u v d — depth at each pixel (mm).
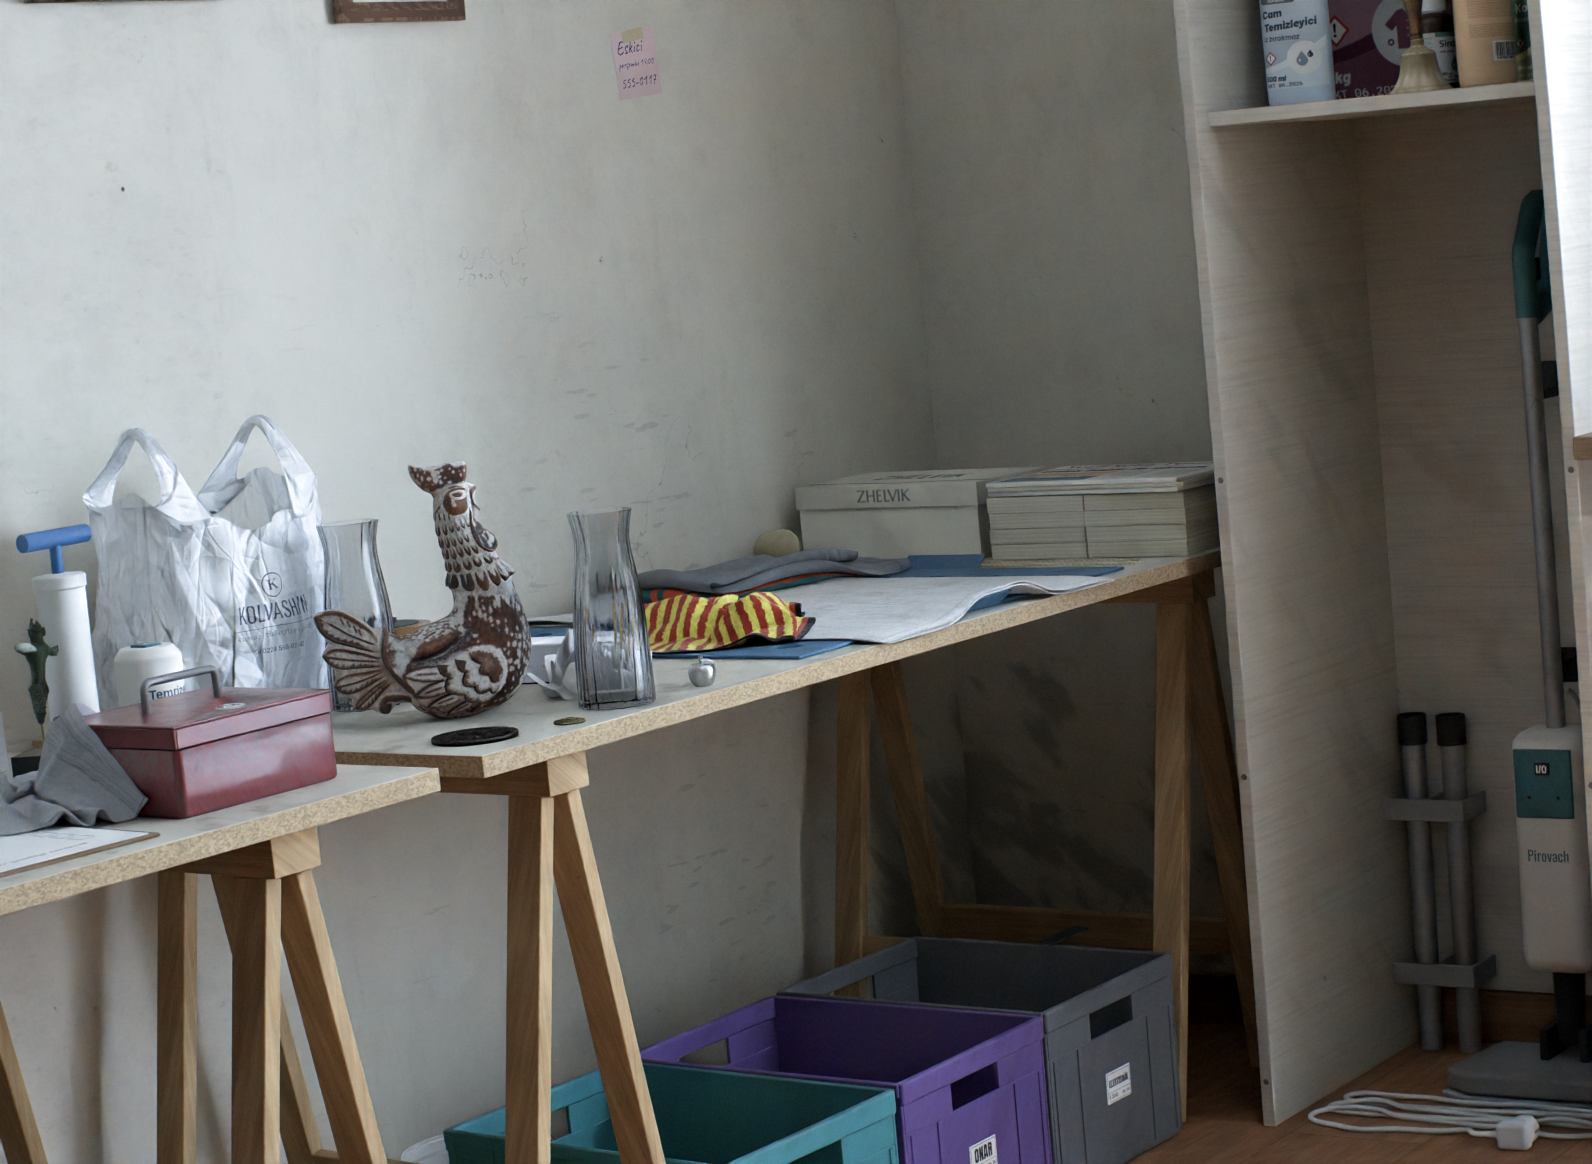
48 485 3574
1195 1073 4548
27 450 3550
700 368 4512
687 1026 4469
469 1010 4115
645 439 4414
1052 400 4837
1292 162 4317
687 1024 4469
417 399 4055
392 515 4017
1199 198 4123
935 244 4921
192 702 3060
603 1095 3923
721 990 4531
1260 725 4222
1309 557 4337
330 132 3935
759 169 4626
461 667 3363
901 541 4520
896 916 4873
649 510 4419
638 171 4408
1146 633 4798
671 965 4443
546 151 4256
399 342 4030
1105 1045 4108
